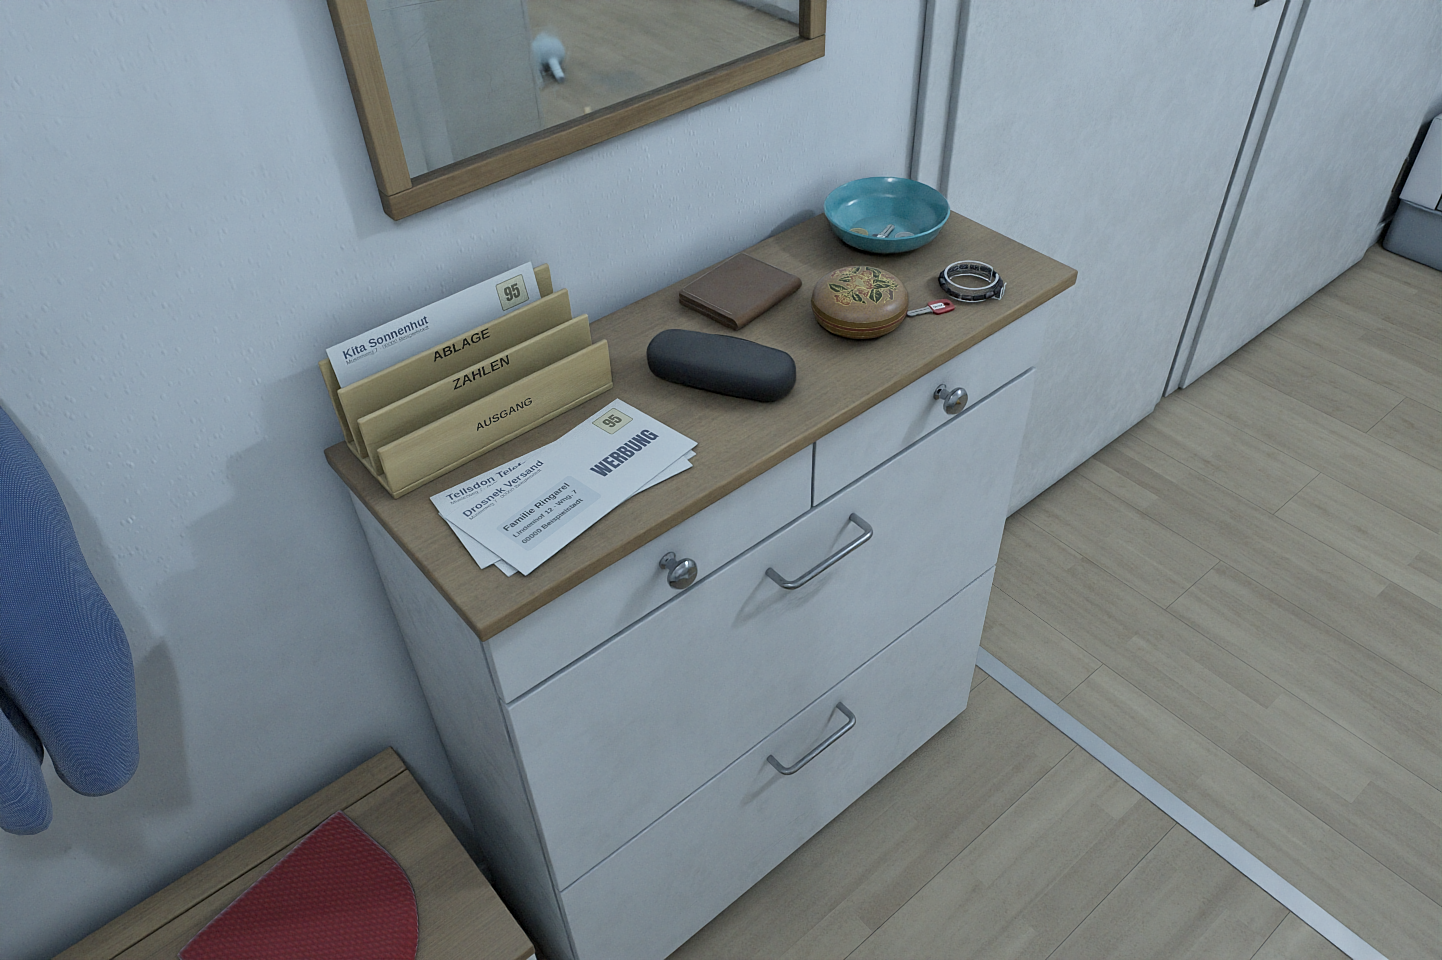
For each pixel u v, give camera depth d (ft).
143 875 3.998
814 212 4.535
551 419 3.540
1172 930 5.261
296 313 3.230
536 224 3.635
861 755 5.389
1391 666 6.355
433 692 4.194
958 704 5.943
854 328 3.709
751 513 3.601
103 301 2.851
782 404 3.558
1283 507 7.337
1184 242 6.879
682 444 3.406
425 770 4.768
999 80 4.733
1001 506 4.925
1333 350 8.593
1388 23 7.196
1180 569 6.960
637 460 3.358
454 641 3.402
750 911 5.399
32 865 3.645
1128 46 5.268
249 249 3.036
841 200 4.362
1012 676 6.382
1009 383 4.365
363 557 3.896
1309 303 9.075
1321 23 6.534
